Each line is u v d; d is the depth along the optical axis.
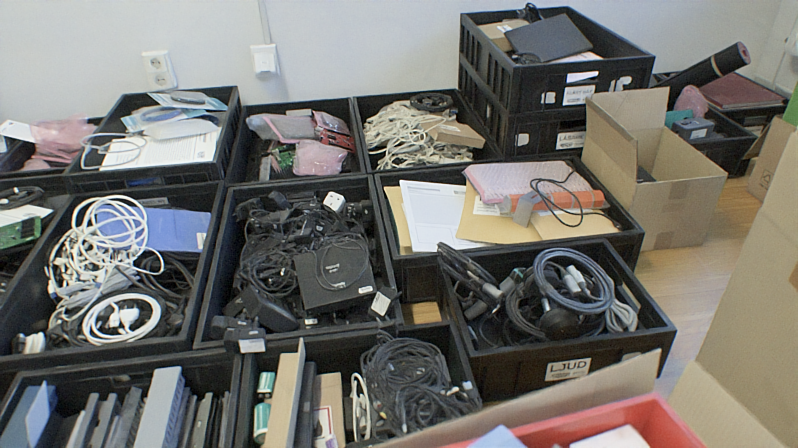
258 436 0.898
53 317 1.273
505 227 1.337
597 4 2.003
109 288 1.183
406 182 1.480
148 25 1.832
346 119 2.064
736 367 0.946
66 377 0.984
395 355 1.023
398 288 1.264
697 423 0.735
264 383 0.996
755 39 2.171
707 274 1.362
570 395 0.713
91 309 1.173
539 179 1.425
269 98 2.031
